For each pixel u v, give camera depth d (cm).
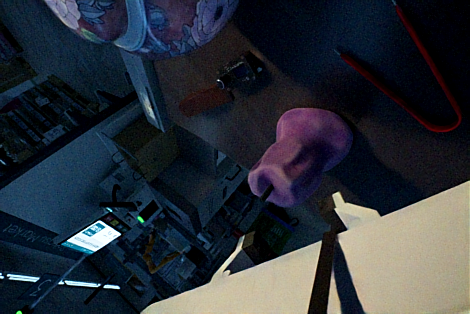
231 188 176.3
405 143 21.6
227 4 15.0
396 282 5.6
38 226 120.7
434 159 20.8
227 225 225.4
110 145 116.2
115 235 152.5
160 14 12.8
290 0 19.1
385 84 19.1
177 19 13.3
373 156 25.0
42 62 457.6
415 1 14.3
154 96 45.9
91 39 13.9
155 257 765.9
